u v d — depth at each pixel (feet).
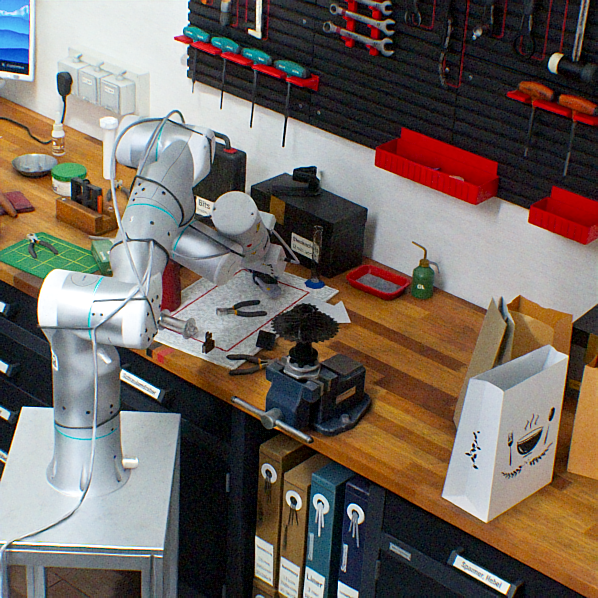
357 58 11.882
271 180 12.528
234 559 11.438
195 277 12.068
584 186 10.842
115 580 13.123
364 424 10.378
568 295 11.385
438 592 10.077
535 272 11.519
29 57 14.012
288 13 12.170
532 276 11.550
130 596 12.953
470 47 11.098
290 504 10.873
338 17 11.836
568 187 10.968
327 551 10.760
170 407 11.346
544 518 9.562
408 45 11.471
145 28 13.494
